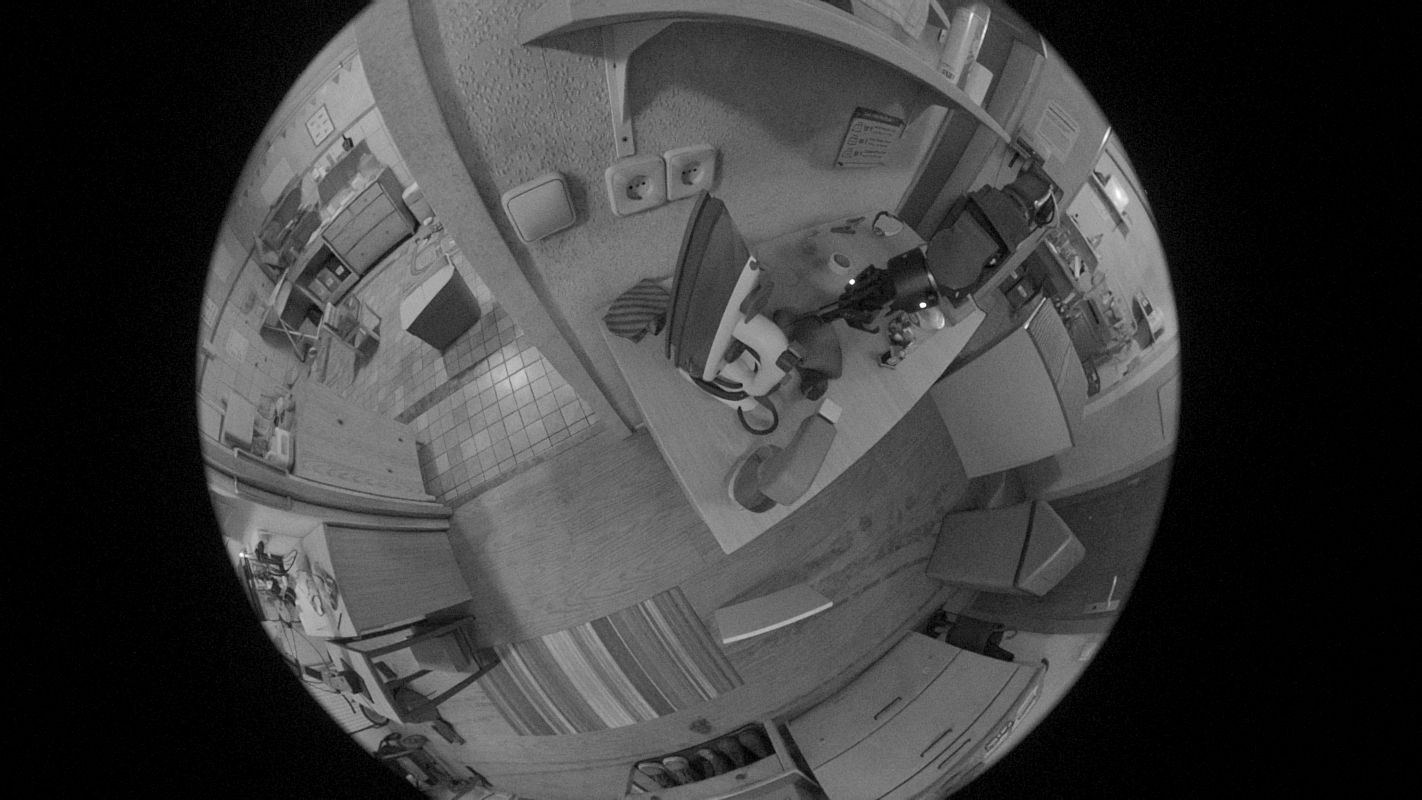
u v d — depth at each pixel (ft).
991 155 2.154
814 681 2.670
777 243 1.891
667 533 3.707
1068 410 1.746
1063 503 2.191
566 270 1.335
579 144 0.830
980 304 5.713
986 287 3.663
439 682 2.046
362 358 4.644
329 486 1.469
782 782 0.964
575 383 2.210
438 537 3.180
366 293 5.561
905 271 0.867
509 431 4.186
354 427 2.311
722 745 2.060
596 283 1.528
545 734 1.992
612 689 2.636
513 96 0.537
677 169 1.106
